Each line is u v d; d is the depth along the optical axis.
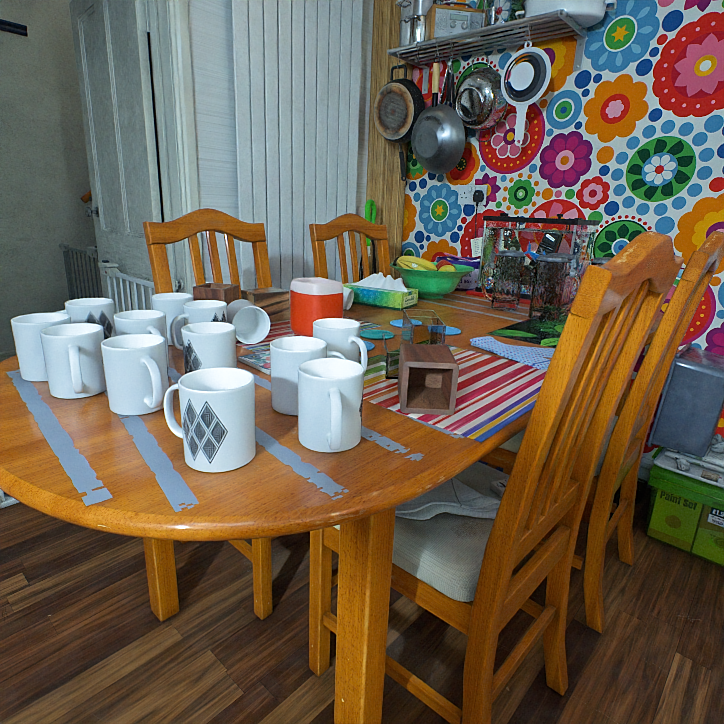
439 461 0.579
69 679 1.079
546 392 0.617
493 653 0.791
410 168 2.444
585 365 0.692
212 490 0.501
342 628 0.704
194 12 1.749
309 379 0.565
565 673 1.097
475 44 1.975
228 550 1.506
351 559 0.658
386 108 2.185
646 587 1.424
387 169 2.486
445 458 0.586
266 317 1.043
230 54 1.883
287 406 0.684
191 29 1.755
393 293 1.453
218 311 0.927
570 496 0.937
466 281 1.859
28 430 0.613
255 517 0.463
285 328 1.182
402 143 2.401
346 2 2.132
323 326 0.858
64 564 1.419
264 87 1.940
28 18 2.710
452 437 0.642
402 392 0.702
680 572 1.491
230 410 0.517
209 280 2.035
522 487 0.667
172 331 0.902
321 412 0.571
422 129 2.024
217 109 1.894
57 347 0.688
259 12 1.844
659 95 1.699
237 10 1.779
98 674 1.094
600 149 1.856
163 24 1.711
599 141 1.853
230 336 0.754
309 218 2.252
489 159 2.159
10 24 2.644
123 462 0.547
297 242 2.231
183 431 0.535
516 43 1.953
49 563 1.420
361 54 2.370
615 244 1.884
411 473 0.549
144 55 1.793
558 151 1.959
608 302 0.576
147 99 1.835
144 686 1.071
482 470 1.109
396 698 1.068
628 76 1.750
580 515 0.997
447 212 2.351
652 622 1.300
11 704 1.020
